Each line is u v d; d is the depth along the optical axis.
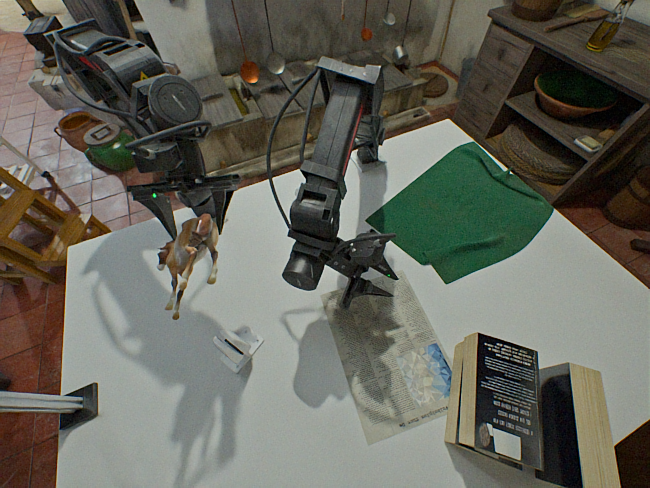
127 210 1.977
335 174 0.410
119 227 1.898
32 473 1.199
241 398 0.527
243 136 1.985
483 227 0.720
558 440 0.428
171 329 0.600
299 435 0.494
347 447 0.483
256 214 0.763
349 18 2.322
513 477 0.456
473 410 0.426
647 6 1.542
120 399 0.531
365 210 0.761
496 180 0.807
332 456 0.477
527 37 1.617
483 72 1.945
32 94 2.830
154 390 0.538
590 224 1.818
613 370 0.537
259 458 0.478
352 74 0.411
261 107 2.036
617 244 1.733
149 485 0.462
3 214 1.415
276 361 0.560
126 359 0.569
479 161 0.847
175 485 0.461
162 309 0.624
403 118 2.446
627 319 0.588
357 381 0.537
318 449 0.482
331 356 0.563
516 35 1.667
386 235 0.384
